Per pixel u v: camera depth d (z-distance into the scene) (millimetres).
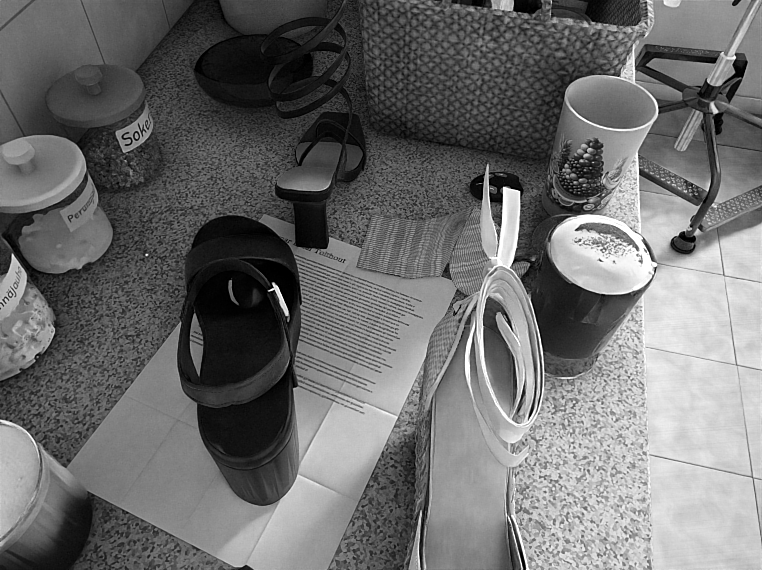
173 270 576
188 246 595
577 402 500
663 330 1628
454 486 389
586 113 593
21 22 570
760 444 1437
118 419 483
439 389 393
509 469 394
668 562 1274
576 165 561
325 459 466
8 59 564
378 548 429
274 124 710
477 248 586
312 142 622
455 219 613
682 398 1506
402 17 575
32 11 581
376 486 455
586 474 463
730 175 2004
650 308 1671
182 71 770
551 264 429
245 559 422
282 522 437
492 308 378
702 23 2013
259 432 381
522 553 370
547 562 425
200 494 448
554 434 483
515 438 275
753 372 1554
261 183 650
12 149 501
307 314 547
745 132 2140
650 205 1912
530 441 479
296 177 532
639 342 536
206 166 664
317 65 783
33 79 599
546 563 425
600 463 469
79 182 521
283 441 382
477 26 565
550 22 540
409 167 669
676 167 2021
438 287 568
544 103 616
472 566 387
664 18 2028
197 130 701
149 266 579
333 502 447
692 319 1651
